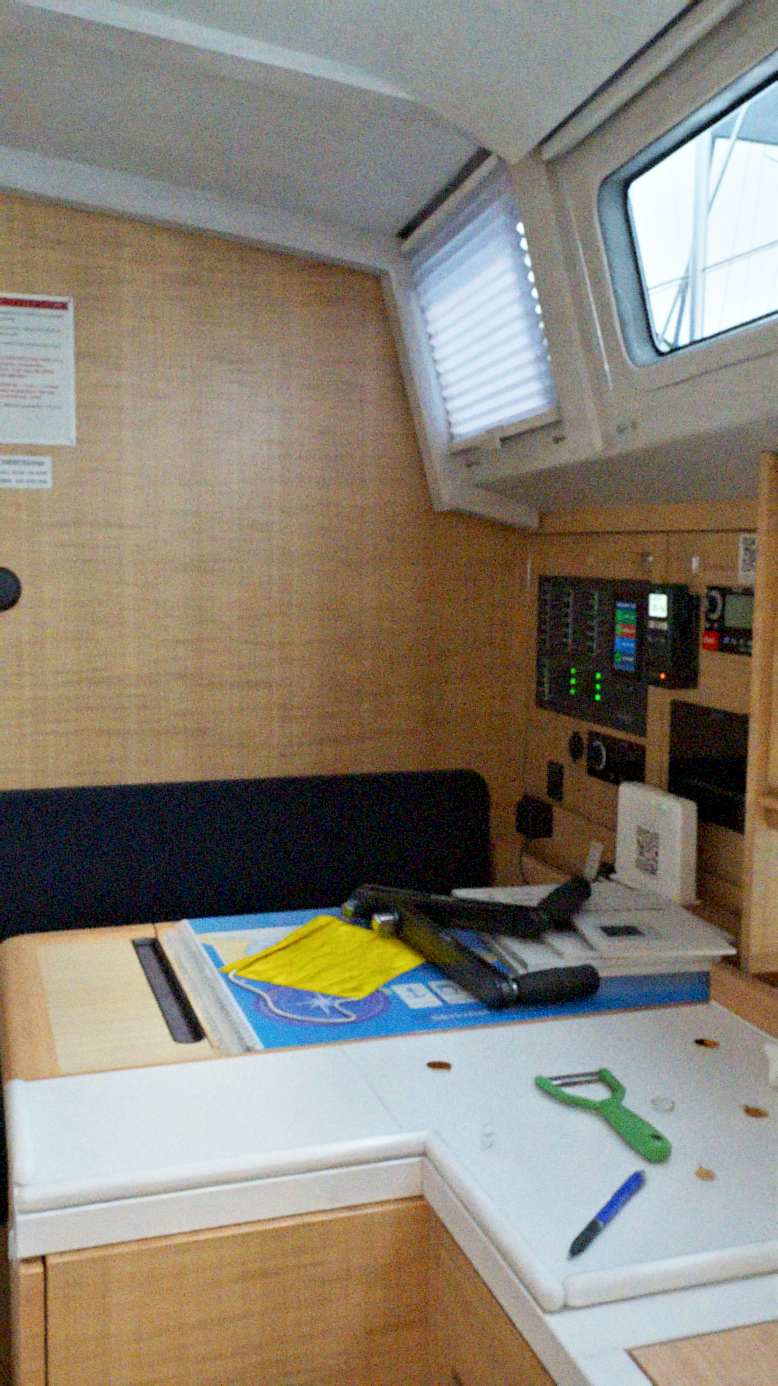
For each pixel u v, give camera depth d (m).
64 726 2.067
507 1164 0.988
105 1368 0.927
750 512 1.634
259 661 2.156
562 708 2.160
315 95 1.508
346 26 1.357
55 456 2.020
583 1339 0.772
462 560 2.250
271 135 1.711
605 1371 0.743
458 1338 0.940
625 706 1.955
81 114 1.718
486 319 1.835
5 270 1.970
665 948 1.419
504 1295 0.851
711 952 1.414
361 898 1.631
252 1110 1.077
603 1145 1.021
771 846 1.426
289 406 2.127
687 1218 0.912
